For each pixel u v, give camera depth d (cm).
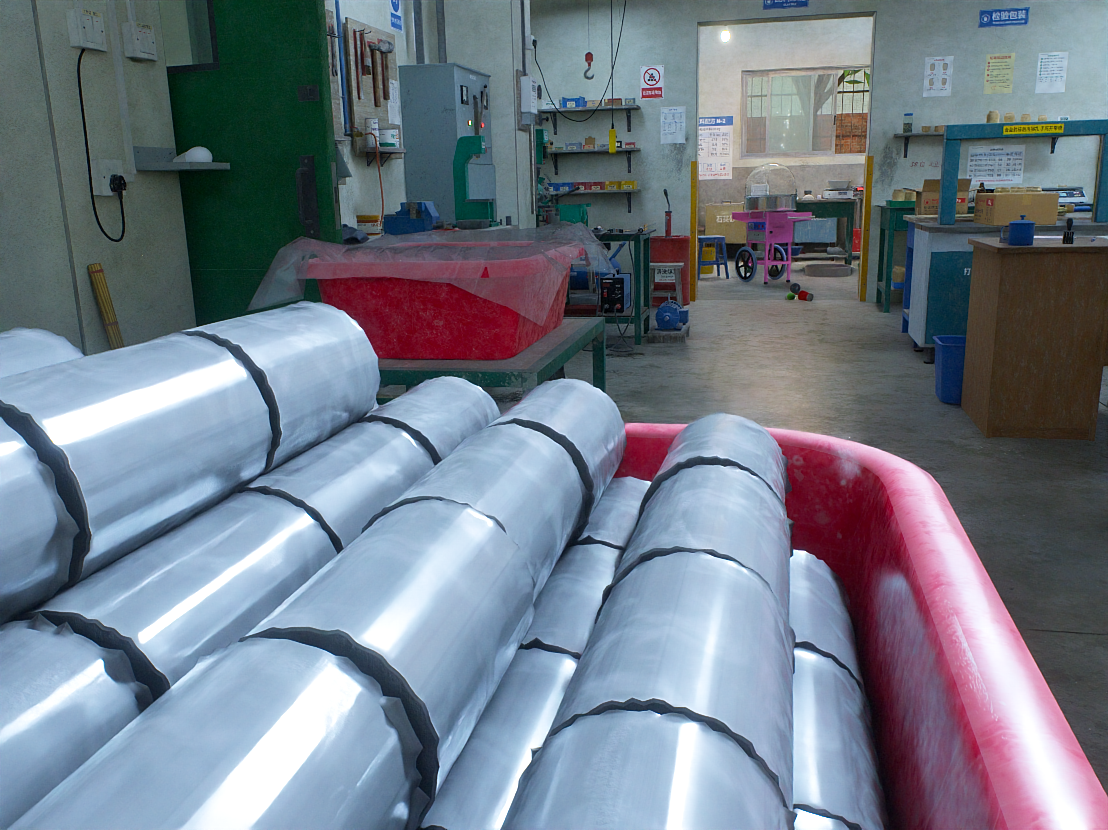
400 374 182.9
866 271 807.6
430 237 396.5
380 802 20.6
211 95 266.2
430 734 22.7
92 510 25.6
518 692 30.5
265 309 277.3
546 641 33.8
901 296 806.8
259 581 29.0
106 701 22.5
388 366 187.0
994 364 378.7
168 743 18.3
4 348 33.8
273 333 37.6
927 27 753.7
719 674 24.2
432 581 26.7
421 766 23.0
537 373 177.0
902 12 754.9
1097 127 509.5
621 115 820.5
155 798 16.7
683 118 809.7
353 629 23.0
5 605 23.5
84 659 22.9
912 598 34.4
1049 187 762.4
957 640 29.0
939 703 28.2
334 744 20.0
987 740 24.1
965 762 24.8
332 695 21.1
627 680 23.6
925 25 753.6
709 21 787.3
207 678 20.9
